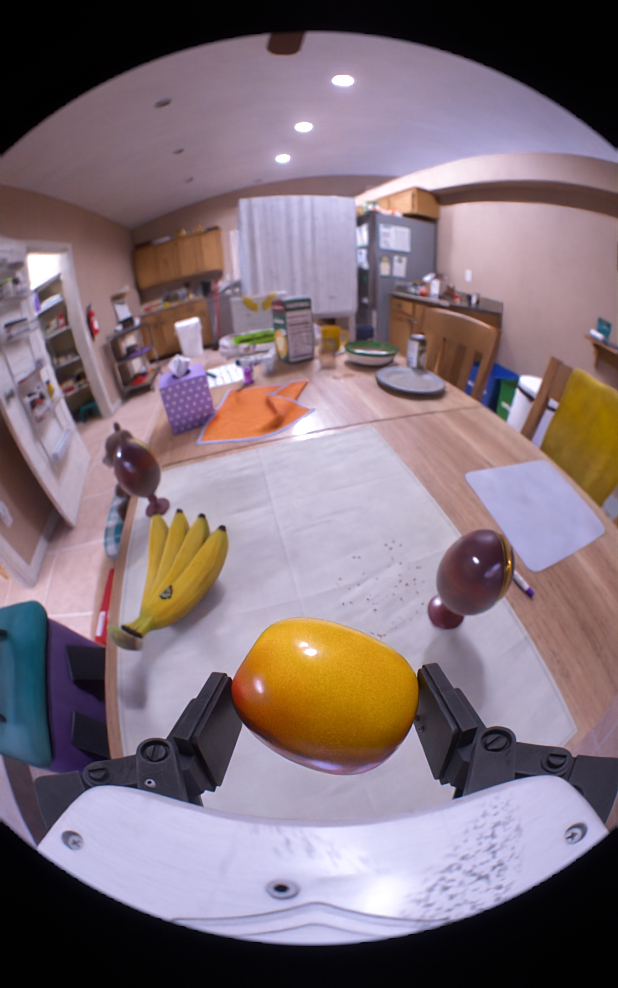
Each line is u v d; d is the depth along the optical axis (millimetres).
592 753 313
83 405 2550
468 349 807
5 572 1082
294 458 527
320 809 141
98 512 1504
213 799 142
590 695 157
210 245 3337
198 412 626
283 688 69
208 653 270
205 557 311
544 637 239
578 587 275
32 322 977
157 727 196
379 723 63
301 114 921
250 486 475
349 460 515
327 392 748
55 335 2028
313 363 950
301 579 341
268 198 1310
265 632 91
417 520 401
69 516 1355
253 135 1223
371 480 471
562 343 1293
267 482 480
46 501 1366
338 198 1392
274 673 73
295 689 69
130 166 976
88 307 1914
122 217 2096
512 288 1506
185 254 3304
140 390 3148
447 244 1904
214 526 411
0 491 909
